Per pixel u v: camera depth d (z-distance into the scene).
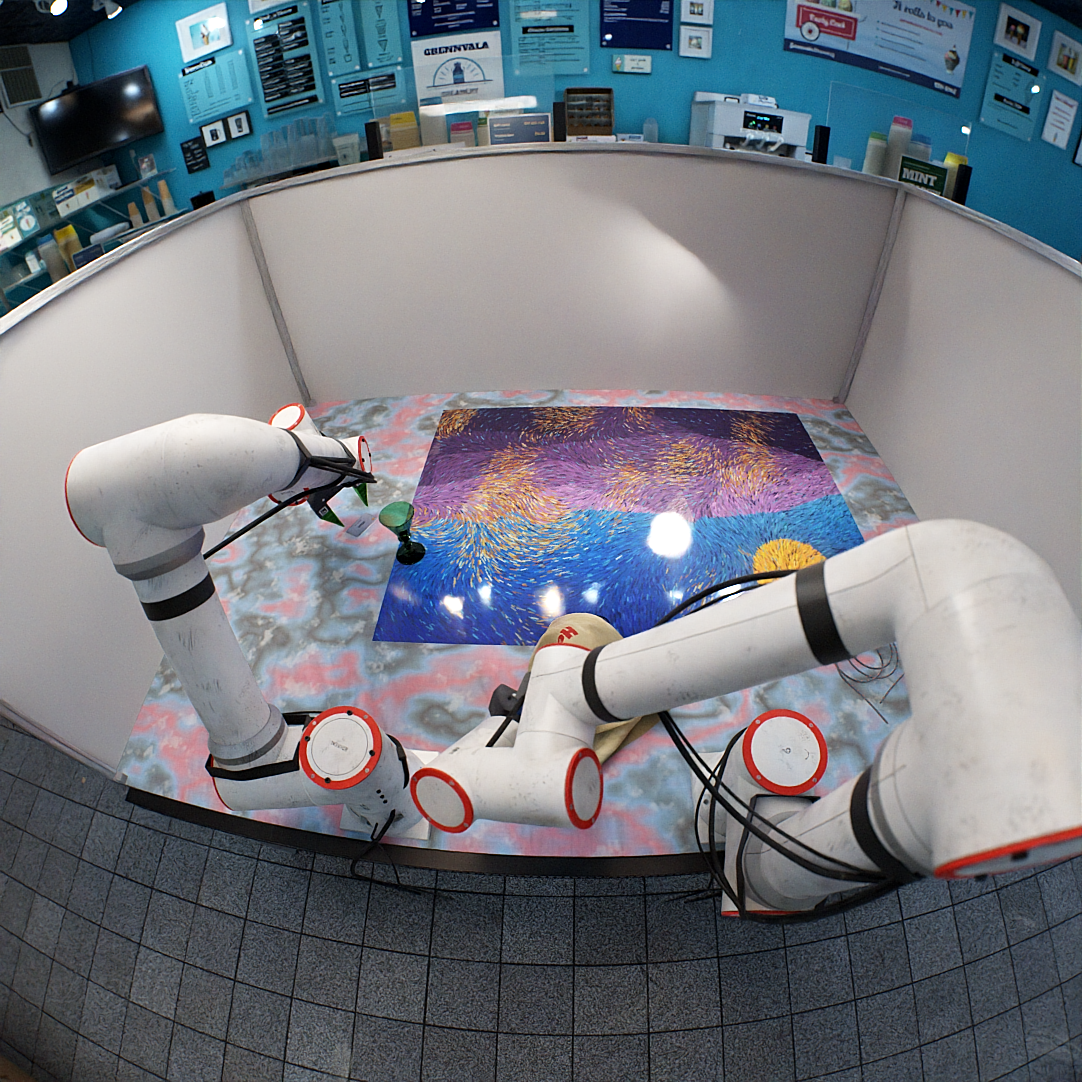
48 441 0.605
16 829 1.175
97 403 0.711
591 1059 0.912
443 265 1.242
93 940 0.979
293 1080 0.818
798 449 1.317
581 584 1.024
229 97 2.338
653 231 1.157
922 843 0.209
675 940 1.128
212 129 2.501
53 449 0.618
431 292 1.302
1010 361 0.744
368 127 1.272
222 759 0.524
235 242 1.062
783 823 0.436
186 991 0.943
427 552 1.097
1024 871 1.058
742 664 0.361
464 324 1.380
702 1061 0.883
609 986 1.052
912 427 1.126
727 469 1.259
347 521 1.175
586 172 1.048
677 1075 0.863
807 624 0.324
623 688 0.431
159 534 0.422
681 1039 0.933
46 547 0.612
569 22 2.175
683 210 1.107
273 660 0.912
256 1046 0.870
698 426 1.391
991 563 0.217
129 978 0.926
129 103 2.080
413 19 2.122
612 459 1.294
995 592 0.207
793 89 2.385
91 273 0.621
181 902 1.136
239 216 1.053
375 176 1.043
